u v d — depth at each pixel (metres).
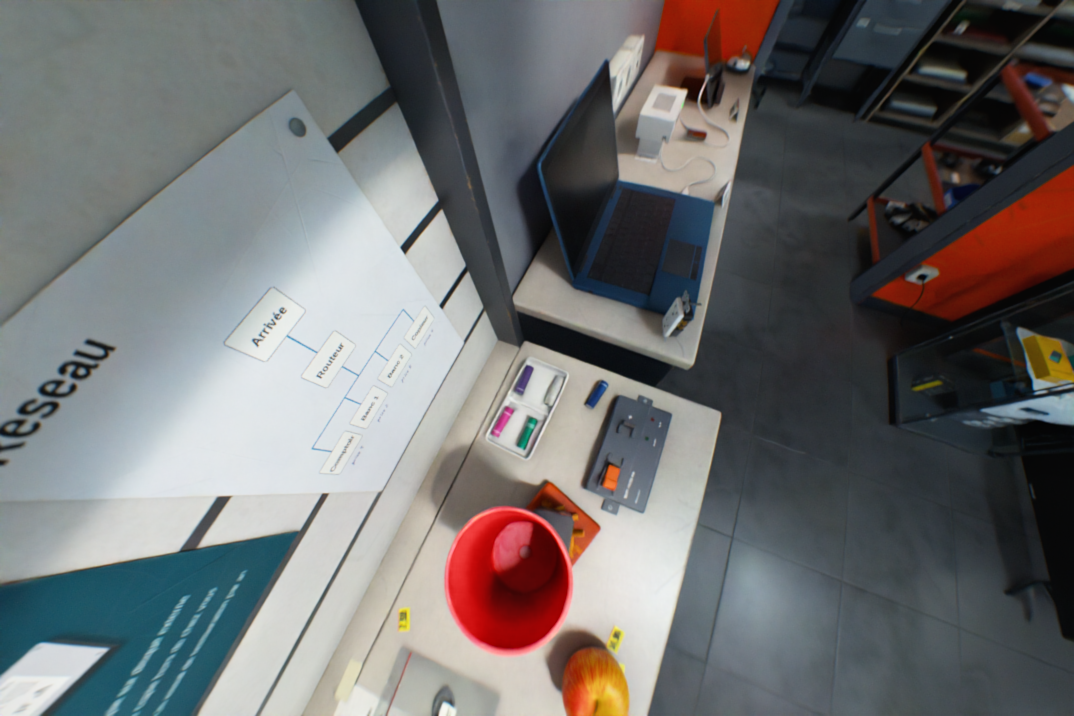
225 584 0.185
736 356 1.443
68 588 0.115
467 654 0.344
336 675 0.338
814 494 1.173
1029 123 0.903
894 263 1.315
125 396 0.116
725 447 1.273
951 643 0.939
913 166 1.990
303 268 0.171
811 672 0.939
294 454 0.208
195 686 0.185
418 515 0.413
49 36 0.075
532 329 0.645
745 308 1.551
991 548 1.046
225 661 0.203
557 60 0.415
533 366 0.496
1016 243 1.012
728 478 1.220
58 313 0.093
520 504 0.415
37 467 0.098
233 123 0.120
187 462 0.145
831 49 1.968
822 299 1.554
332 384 0.222
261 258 0.148
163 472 0.136
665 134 0.646
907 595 1.007
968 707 0.866
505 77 0.324
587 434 0.450
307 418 0.210
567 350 0.669
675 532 0.390
